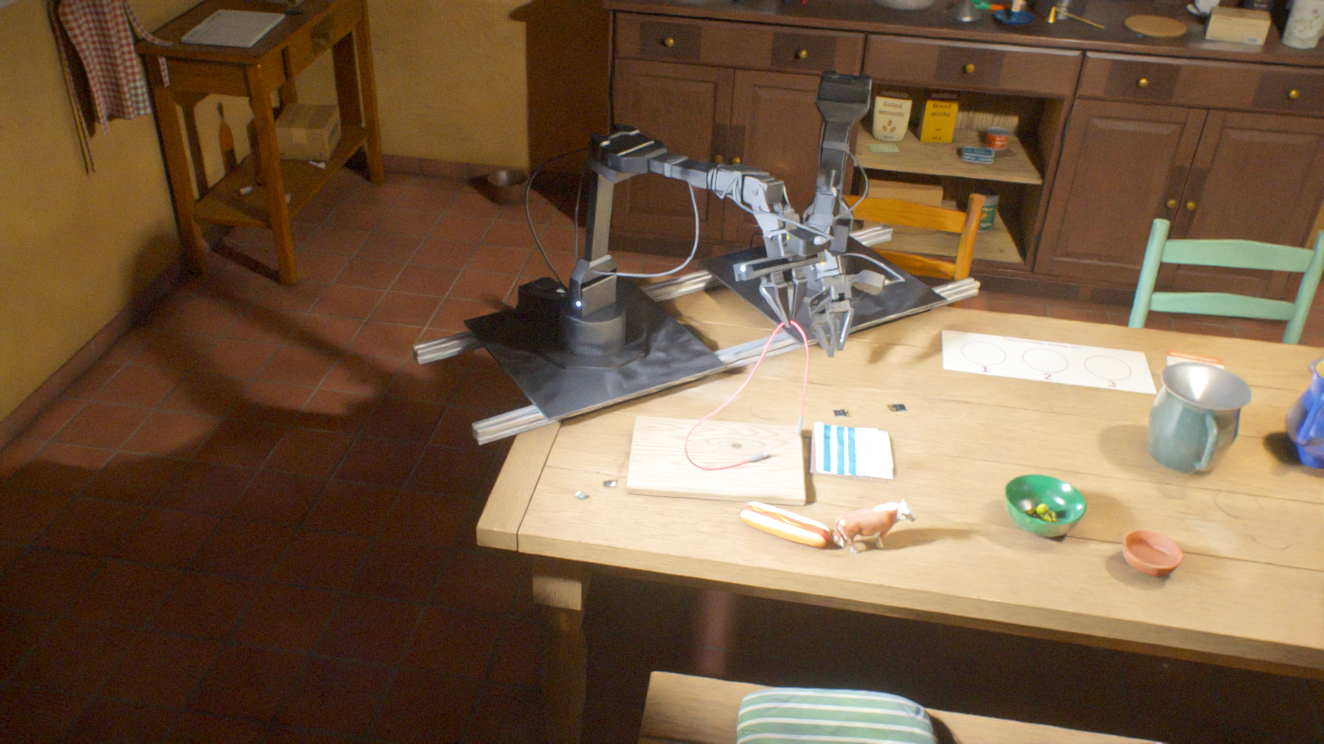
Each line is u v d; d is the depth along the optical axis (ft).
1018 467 7.002
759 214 6.165
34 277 11.018
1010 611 6.104
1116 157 12.728
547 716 7.510
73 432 11.099
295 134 14.313
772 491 6.648
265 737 8.324
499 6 14.564
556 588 6.815
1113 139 12.631
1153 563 6.323
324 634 9.126
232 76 12.182
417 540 10.029
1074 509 6.538
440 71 15.148
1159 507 6.743
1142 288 8.908
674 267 14.090
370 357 12.294
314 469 10.762
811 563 6.263
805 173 13.410
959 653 9.179
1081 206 13.081
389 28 14.956
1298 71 11.973
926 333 8.207
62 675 8.730
